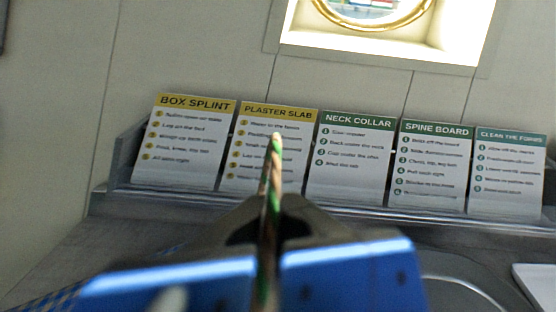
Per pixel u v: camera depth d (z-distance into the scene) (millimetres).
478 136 331
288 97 343
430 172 320
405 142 324
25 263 348
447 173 322
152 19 327
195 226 332
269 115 317
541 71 354
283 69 339
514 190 324
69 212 345
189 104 313
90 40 326
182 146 305
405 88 348
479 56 345
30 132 333
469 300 287
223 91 339
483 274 304
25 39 323
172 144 305
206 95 338
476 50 353
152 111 309
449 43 423
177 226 329
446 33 439
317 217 80
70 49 326
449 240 351
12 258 347
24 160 336
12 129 332
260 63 337
